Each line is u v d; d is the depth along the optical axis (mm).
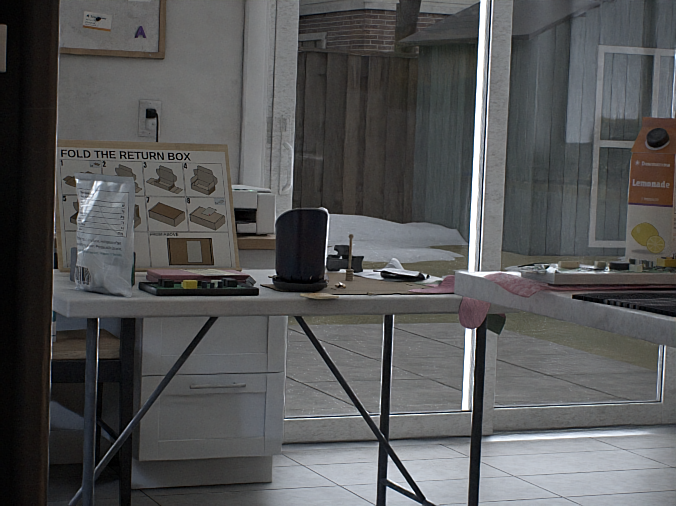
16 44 503
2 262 520
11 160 509
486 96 5936
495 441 6009
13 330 506
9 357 510
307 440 5772
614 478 5455
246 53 5465
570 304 2071
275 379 5090
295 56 5631
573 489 5265
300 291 3729
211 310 3538
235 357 5033
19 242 503
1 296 521
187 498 4940
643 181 2362
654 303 1995
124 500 4703
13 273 506
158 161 4046
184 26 5391
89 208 3535
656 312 1920
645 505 5082
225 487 5103
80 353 4693
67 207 3923
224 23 5442
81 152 3977
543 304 2131
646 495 5220
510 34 5940
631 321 1947
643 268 2262
